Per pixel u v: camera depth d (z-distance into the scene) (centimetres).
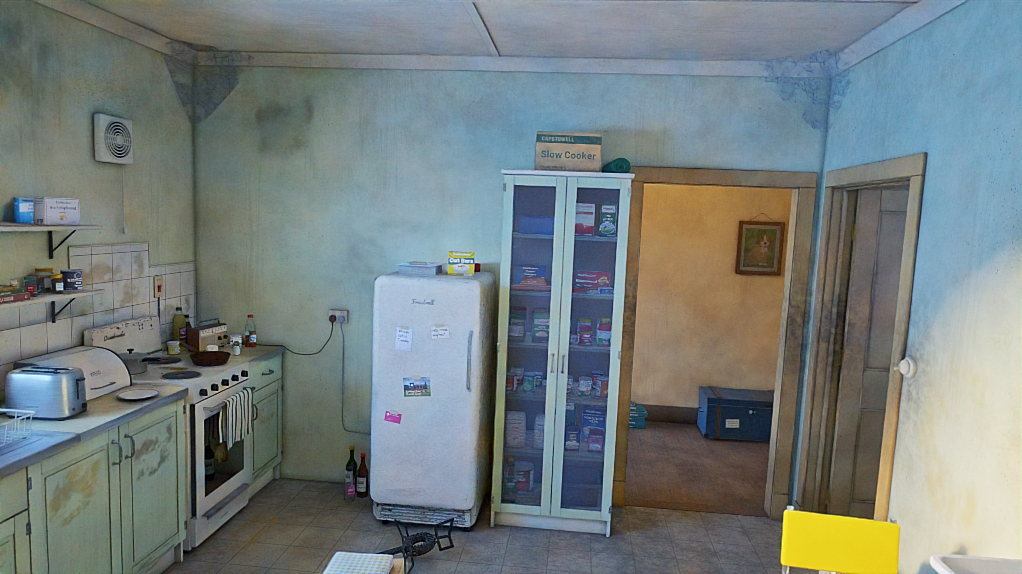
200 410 336.9
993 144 228.6
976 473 228.4
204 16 337.8
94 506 269.4
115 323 354.5
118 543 284.8
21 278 300.4
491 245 414.7
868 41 325.6
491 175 410.0
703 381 599.6
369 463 438.5
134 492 293.9
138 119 373.3
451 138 410.1
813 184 389.6
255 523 380.0
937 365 256.5
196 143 427.1
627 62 390.2
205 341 406.6
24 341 303.2
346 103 414.4
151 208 388.6
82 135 332.4
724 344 594.2
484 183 411.0
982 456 225.6
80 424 267.8
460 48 381.2
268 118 420.5
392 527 382.0
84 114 332.9
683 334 596.9
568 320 368.2
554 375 372.3
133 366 342.5
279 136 421.0
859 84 344.2
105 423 271.2
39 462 240.0
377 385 364.6
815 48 349.9
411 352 360.6
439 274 378.0
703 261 588.3
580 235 375.5
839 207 372.2
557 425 375.2
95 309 346.8
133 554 295.9
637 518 406.8
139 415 292.3
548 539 375.5
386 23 336.7
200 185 429.8
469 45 373.6
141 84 374.2
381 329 360.9
